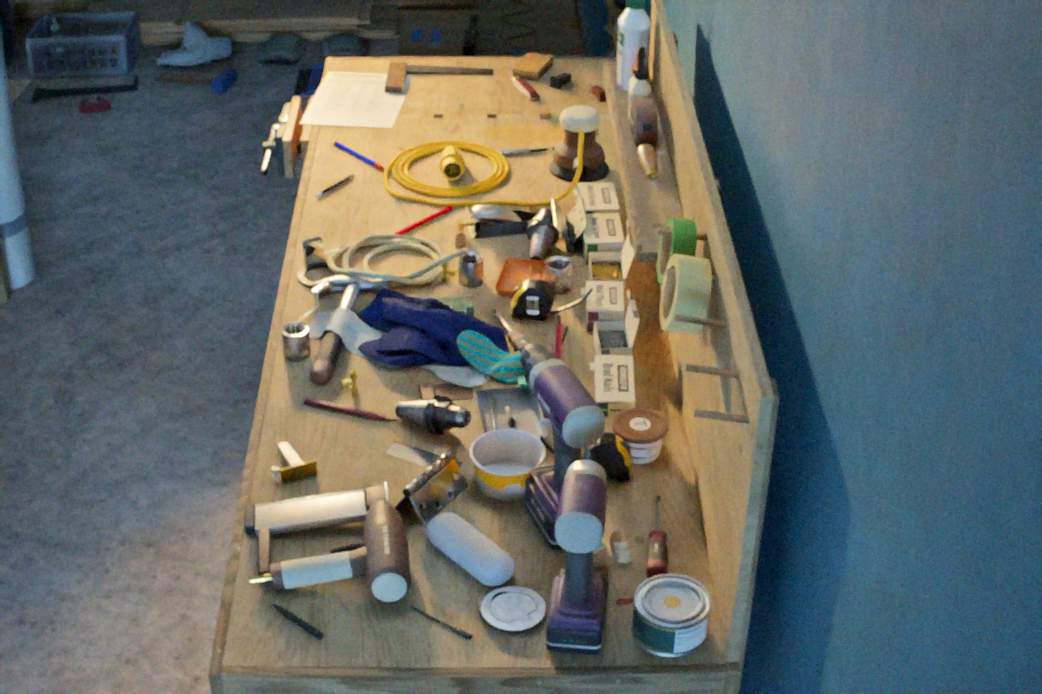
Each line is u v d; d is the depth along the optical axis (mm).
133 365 4269
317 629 2188
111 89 5781
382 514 2304
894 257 1552
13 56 5997
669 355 2761
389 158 3384
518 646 2164
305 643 2164
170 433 4013
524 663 2137
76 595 3498
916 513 1473
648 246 2493
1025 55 1141
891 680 1552
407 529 2370
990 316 1247
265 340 4373
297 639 2171
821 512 1901
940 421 1394
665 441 2555
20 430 4017
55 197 5084
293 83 5819
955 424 1347
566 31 6206
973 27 1267
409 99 3637
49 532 3680
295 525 2345
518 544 2343
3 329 4419
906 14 1476
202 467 3898
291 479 2464
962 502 1325
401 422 2594
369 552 2241
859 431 1707
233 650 2150
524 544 2343
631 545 2342
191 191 5107
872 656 1633
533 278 2966
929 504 1428
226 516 3742
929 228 1423
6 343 4358
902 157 1512
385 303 2824
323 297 2873
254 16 6113
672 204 2610
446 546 2299
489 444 2480
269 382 2686
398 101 3625
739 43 2465
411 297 2882
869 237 1654
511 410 2618
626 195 2619
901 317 1528
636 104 2771
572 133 3263
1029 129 1140
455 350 2726
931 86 1401
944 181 1371
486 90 3680
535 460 2475
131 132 5485
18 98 5756
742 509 2017
